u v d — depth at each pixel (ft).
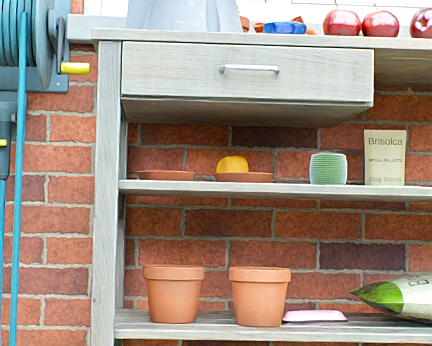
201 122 7.375
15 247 6.592
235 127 7.753
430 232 7.798
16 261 6.589
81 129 7.682
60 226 7.632
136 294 7.638
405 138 7.410
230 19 6.541
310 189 6.141
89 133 7.684
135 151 7.697
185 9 6.438
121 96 6.071
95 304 5.961
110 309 5.964
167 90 6.023
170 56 6.036
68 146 7.669
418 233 7.792
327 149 7.786
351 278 7.742
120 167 7.487
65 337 7.588
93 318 5.955
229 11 6.561
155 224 7.675
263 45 6.114
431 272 7.781
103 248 5.982
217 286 7.677
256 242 7.714
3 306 7.574
